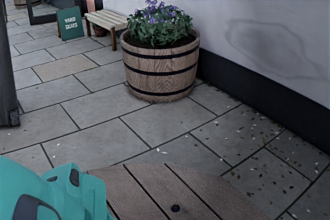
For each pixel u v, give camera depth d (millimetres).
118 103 2394
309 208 953
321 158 1179
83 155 1910
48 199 374
